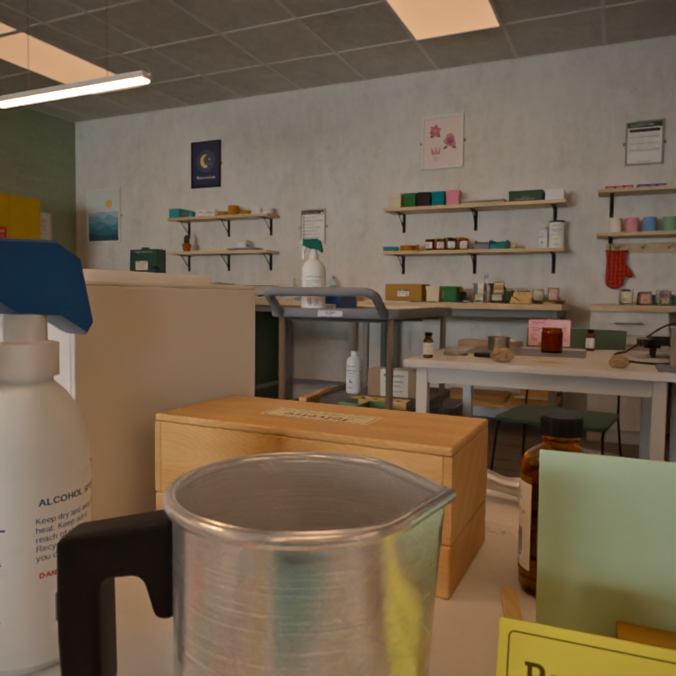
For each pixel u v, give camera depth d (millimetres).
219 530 195
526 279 4713
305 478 291
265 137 5603
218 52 4623
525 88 4652
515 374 1799
